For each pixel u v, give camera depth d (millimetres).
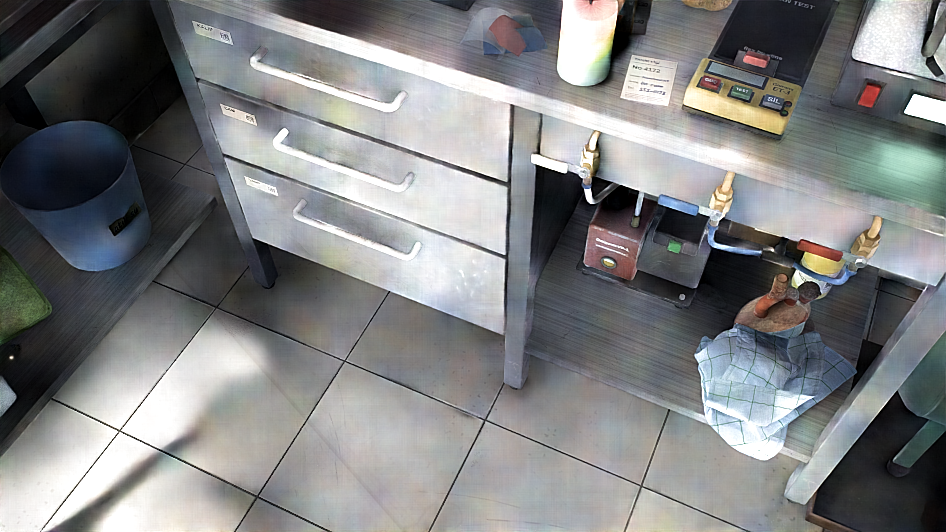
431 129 1264
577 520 1619
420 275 1593
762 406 1503
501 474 1676
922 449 1545
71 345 1515
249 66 1343
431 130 1266
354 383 1802
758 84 1024
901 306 1899
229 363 1835
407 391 1789
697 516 1621
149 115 2255
